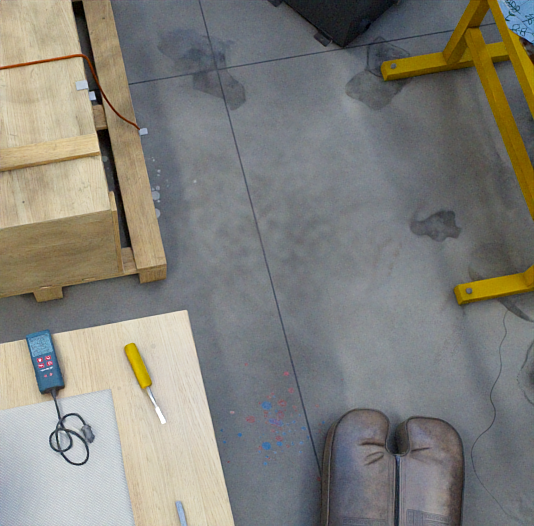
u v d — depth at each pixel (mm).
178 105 2927
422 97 2936
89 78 2963
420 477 2377
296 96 2938
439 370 2617
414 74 2951
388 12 3052
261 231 2771
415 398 2588
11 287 2524
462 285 2666
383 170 2844
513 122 2628
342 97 2936
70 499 1604
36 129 2224
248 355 2634
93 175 2179
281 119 2908
